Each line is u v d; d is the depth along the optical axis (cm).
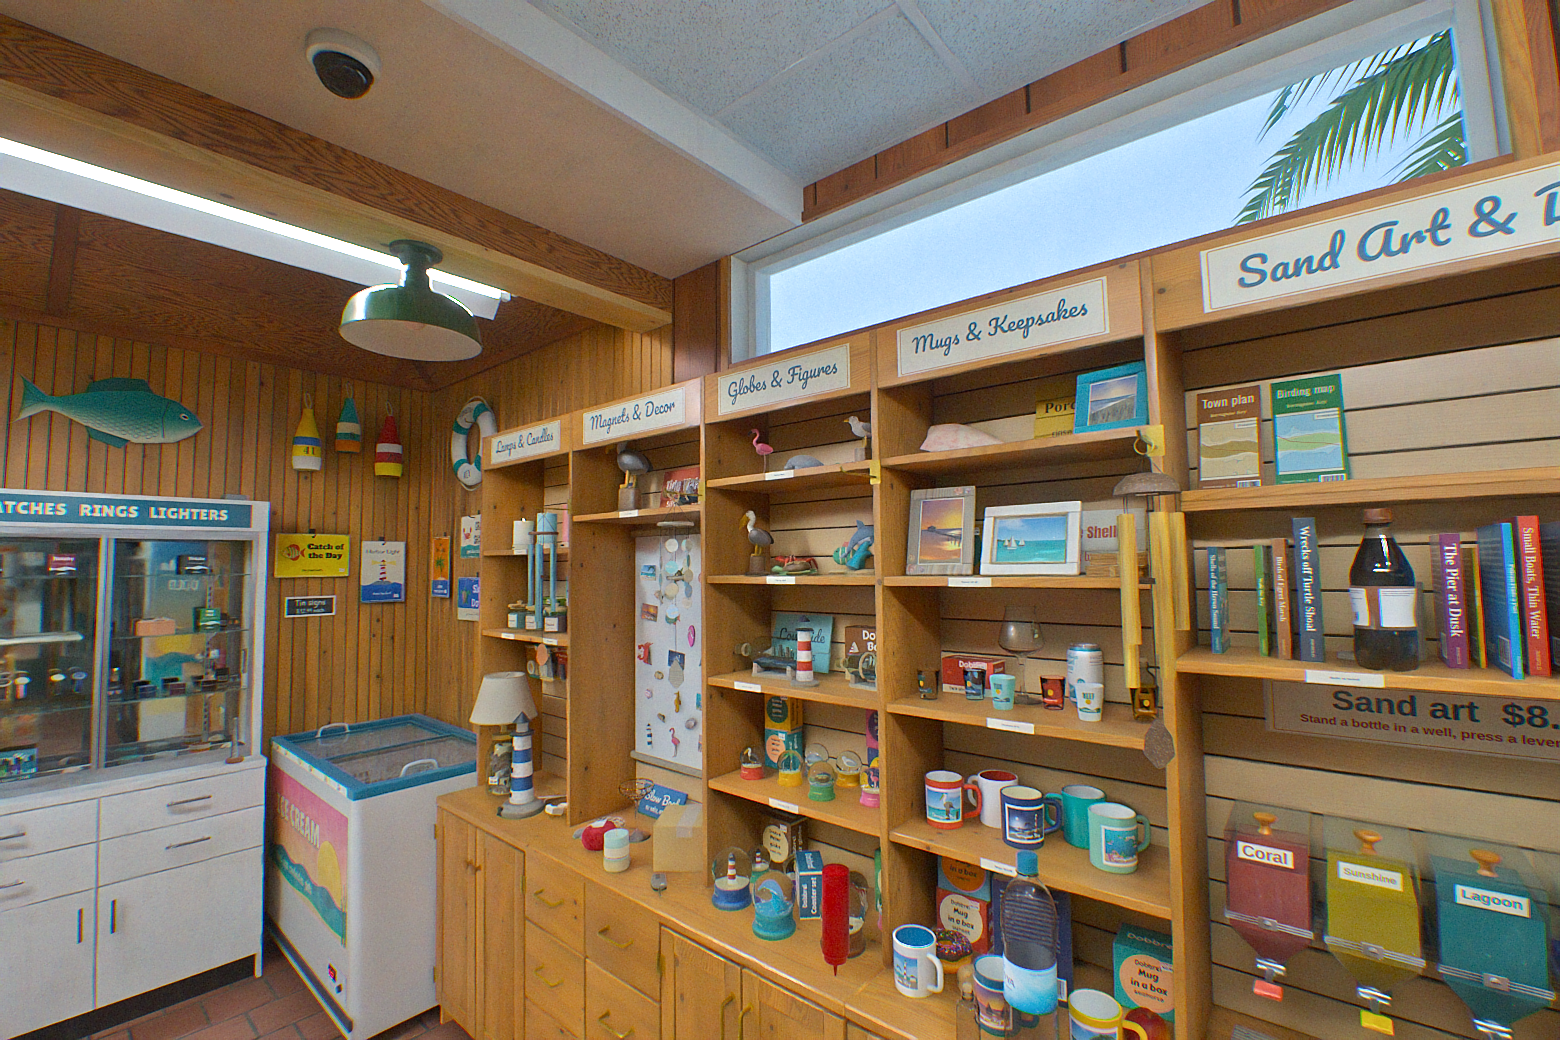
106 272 236.4
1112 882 111.6
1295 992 111.0
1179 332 126.9
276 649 292.0
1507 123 100.7
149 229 229.2
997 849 125.7
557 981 181.8
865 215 187.4
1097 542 132.8
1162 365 110.6
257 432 291.6
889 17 131.3
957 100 156.5
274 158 141.4
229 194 142.7
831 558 178.5
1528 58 97.6
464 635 315.3
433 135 148.7
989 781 136.4
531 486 269.0
